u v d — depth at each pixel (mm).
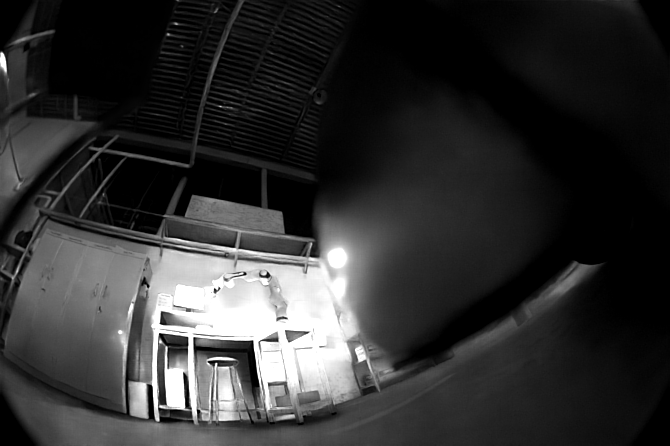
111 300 1301
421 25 267
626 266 271
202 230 2816
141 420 646
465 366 1234
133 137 3718
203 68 3616
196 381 1558
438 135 153
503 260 132
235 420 1454
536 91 89
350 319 383
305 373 2308
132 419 581
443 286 182
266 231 3202
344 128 278
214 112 4511
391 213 218
